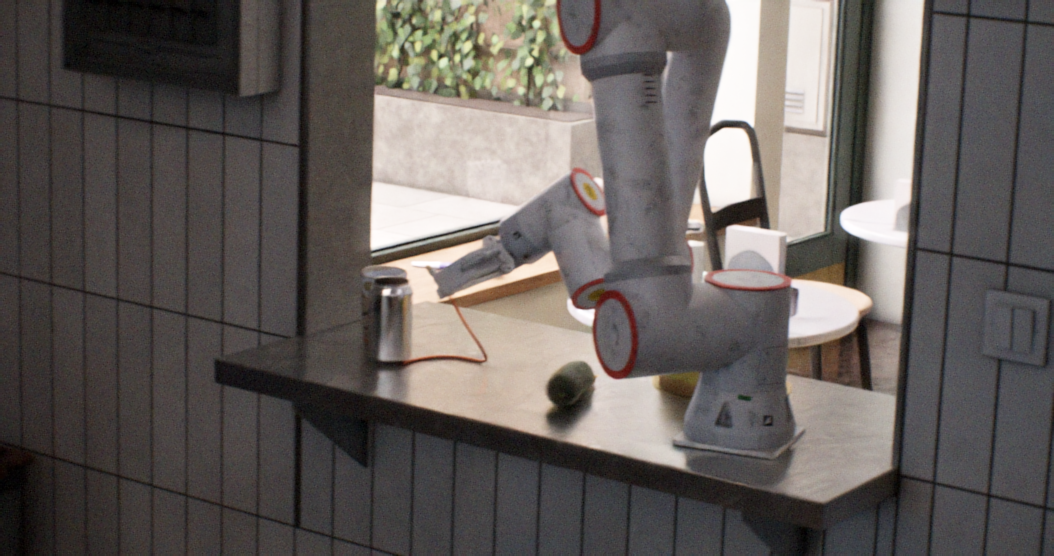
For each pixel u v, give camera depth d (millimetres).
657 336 3094
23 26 3994
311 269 3714
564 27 3193
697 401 3222
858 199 7946
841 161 7814
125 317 3962
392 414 3391
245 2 3587
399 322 3552
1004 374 3048
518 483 3535
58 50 3954
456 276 3415
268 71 3653
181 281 3873
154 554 4012
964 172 3036
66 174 3990
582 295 3355
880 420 3368
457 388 3458
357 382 3472
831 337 4833
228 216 3790
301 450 3780
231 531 3897
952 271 3068
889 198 7904
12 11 4004
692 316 3120
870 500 3106
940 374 3102
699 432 3206
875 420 3367
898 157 7861
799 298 5096
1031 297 3000
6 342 4144
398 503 3678
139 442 3990
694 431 3214
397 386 3458
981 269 3044
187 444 3924
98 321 4001
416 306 3934
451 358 3620
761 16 6643
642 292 3105
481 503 3582
